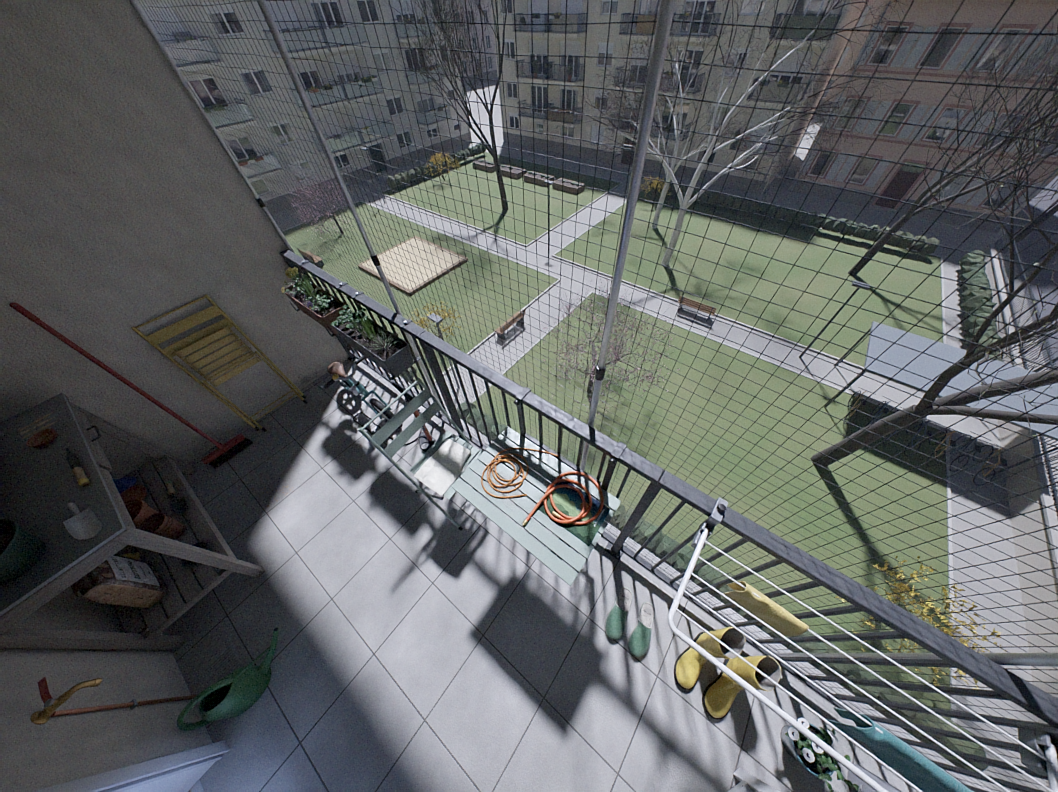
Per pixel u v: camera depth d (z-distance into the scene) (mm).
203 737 1469
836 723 857
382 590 1852
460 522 2080
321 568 1930
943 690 949
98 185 1554
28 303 1547
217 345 2140
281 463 2374
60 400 1680
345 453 2414
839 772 1240
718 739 1453
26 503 1331
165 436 2209
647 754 1430
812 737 771
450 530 2051
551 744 1456
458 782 1392
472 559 1943
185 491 1991
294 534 2056
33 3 1249
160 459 2135
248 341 2345
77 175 1497
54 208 1488
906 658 1028
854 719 843
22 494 1356
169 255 1844
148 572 1641
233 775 1417
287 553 1986
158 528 1704
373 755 1447
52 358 1678
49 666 1235
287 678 1619
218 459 2337
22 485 1382
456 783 1390
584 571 1889
